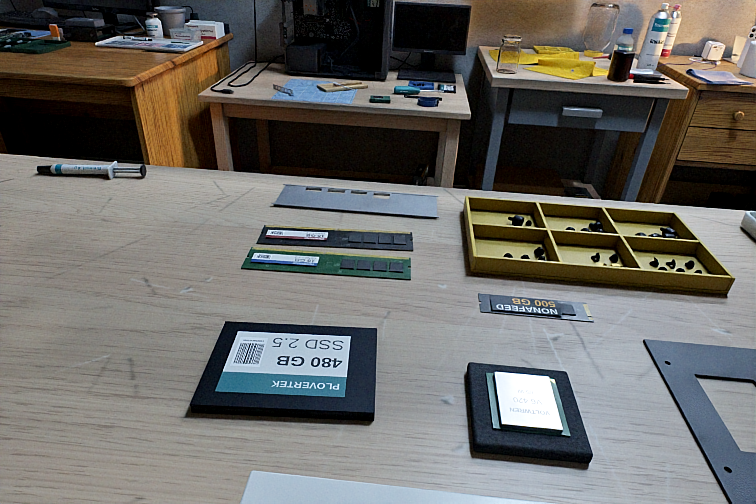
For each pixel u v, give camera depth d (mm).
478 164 2273
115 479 240
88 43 1833
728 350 335
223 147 1880
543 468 255
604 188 2410
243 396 278
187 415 274
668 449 268
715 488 250
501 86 1670
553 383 293
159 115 1649
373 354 310
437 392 295
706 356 329
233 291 370
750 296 393
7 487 234
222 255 411
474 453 261
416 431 271
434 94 1895
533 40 2129
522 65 1830
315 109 1788
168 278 380
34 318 335
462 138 2375
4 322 331
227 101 1759
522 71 1741
